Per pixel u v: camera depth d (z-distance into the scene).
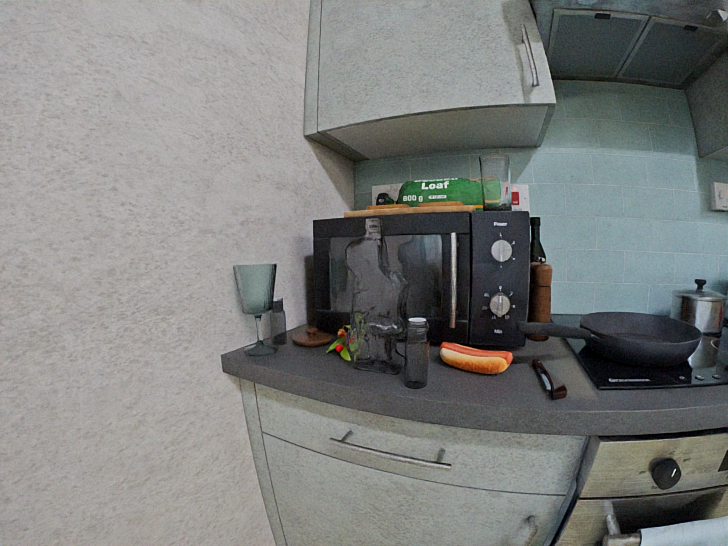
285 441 0.553
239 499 0.553
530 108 0.547
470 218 0.556
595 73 0.616
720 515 0.159
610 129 0.668
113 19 0.263
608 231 0.716
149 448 0.382
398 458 0.399
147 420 0.388
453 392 0.391
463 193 0.742
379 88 0.666
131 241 0.379
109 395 0.333
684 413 0.221
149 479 0.368
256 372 0.506
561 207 0.776
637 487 0.244
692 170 0.548
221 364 0.550
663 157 0.595
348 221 0.642
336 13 0.690
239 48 0.523
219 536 0.478
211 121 0.497
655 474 0.227
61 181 0.265
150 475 0.372
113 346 0.349
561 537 0.292
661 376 0.306
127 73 0.319
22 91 0.181
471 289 0.550
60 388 0.263
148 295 0.410
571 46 0.532
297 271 0.783
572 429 0.295
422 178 0.954
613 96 0.642
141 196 0.388
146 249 0.404
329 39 0.709
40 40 0.176
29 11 0.141
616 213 0.698
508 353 0.417
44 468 0.212
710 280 0.550
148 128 0.379
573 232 0.767
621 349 0.373
